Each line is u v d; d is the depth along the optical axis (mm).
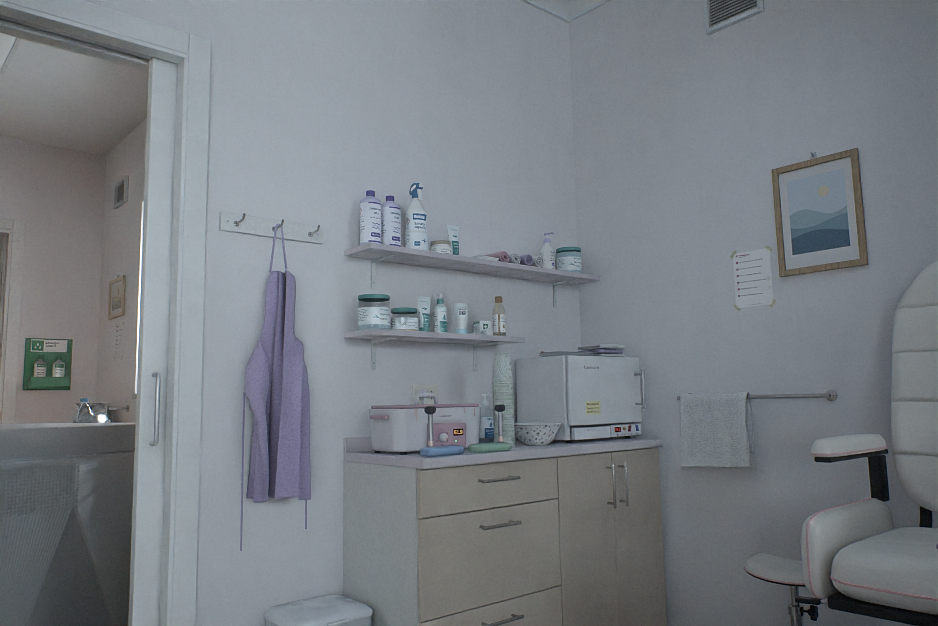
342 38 2685
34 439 2161
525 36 3345
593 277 3209
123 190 4489
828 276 2541
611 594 2673
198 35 2325
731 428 2689
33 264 4571
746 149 2807
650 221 3120
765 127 2754
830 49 2589
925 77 2352
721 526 2780
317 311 2496
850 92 2526
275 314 2341
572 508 2588
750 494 2702
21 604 2078
